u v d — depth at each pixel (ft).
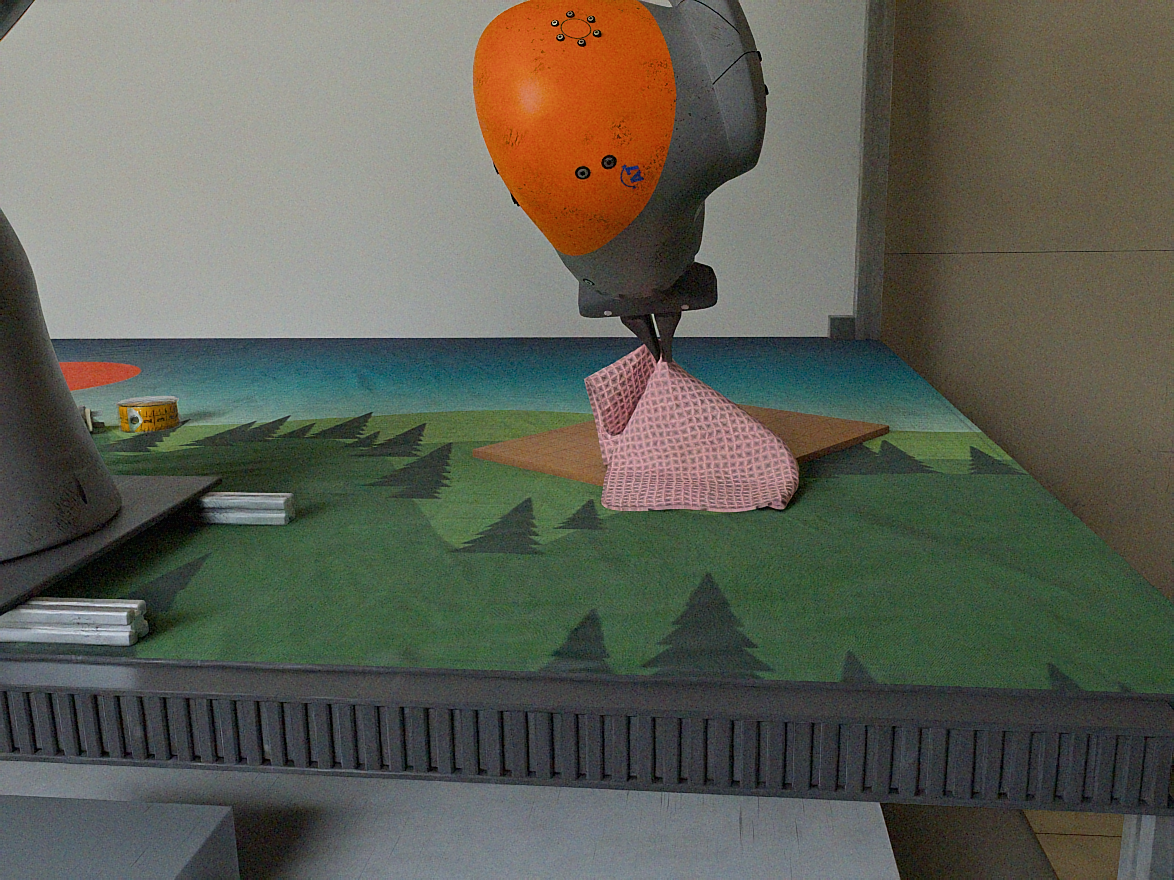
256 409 4.103
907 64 6.443
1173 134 6.382
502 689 1.767
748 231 5.739
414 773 1.767
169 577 2.292
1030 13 6.310
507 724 1.739
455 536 2.531
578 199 1.933
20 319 2.244
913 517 2.611
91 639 1.941
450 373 4.847
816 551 2.379
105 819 4.337
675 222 2.064
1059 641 1.888
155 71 5.916
